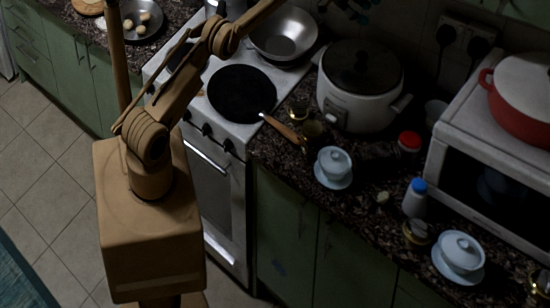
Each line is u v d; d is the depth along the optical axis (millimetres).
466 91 1872
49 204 3310
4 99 3920
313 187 2060
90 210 3231
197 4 2779
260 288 2768
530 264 1811
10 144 3654
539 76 1733
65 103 3531
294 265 2396
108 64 2854
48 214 3270
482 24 2009
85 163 3442
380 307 2112
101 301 2896
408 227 1872
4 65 3897
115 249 1837
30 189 3403
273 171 2142
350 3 2342
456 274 1809
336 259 2171
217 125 2312
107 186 1969
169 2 2829
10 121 3780
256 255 2589
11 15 3569
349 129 2141
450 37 2052
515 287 1778
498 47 2017
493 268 1816
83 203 3269
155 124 1786
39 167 3492
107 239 1841
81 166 3434
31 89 3930
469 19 2032
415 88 2250
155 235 1821
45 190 3377
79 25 2853
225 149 2285
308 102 2292
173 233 1816
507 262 1822
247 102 2325
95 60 2946
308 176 2090
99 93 3087
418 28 2183
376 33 2319
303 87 2343
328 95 2136
